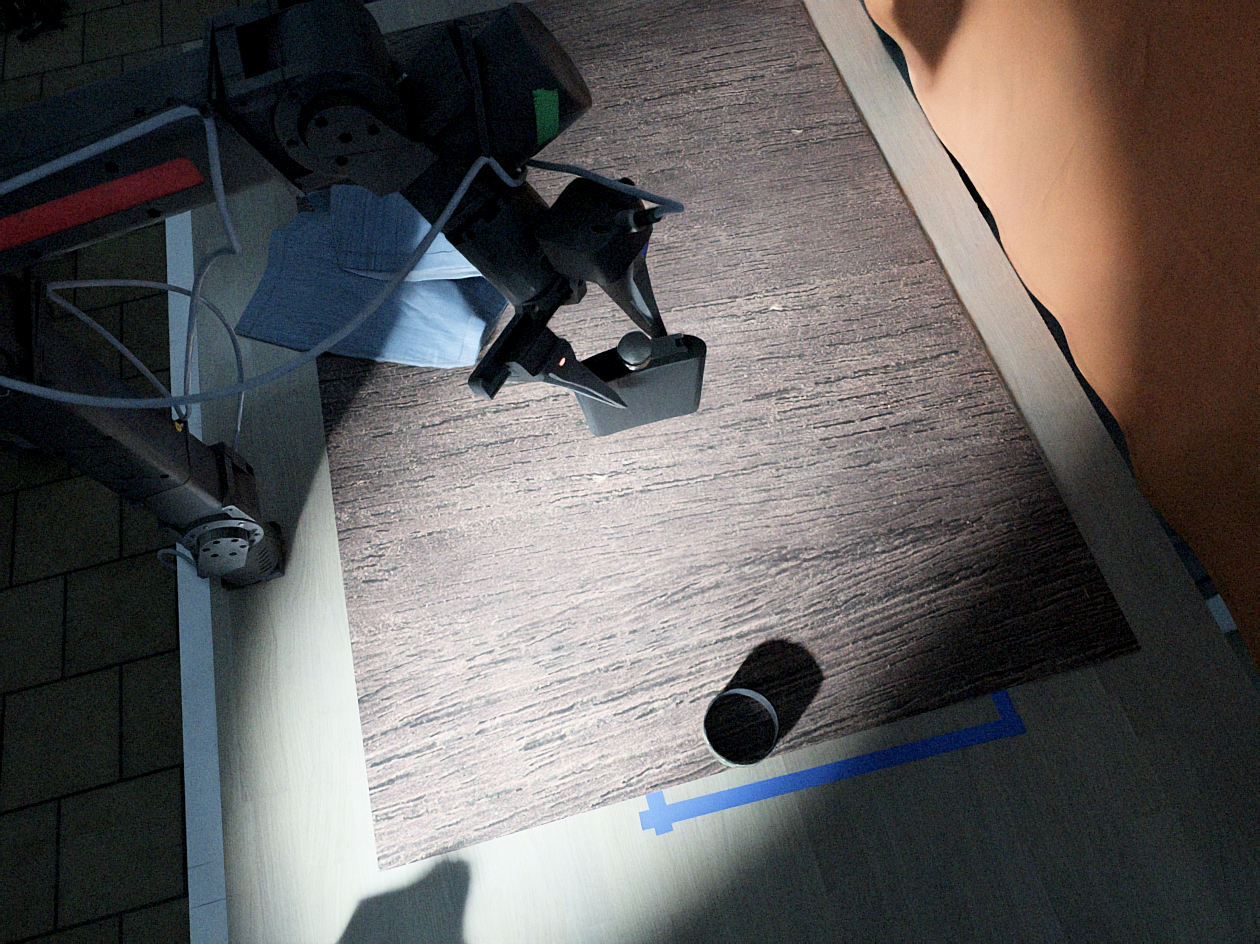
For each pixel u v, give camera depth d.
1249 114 0.574
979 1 0.826
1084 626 0.723
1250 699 0.694
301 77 0.368
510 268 0.481
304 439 0.836
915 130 0.974
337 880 0.666
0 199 0.375
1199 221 0.638
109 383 0.544
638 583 0.756
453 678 0.727
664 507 0.786
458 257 0.895
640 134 0.985
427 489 0.804
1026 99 0.807
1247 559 0.690
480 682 0.725
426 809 0.683
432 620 0.749
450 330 0.863
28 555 1.578
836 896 0.647
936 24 0.917
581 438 0.820
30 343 0.465
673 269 0.901
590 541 0.775
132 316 1.802
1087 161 0.735
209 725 0.725
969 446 0.799
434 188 0.448
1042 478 0.782
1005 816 0.665
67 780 1.402
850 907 0.643
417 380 0.856
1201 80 0.607
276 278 0.917
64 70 2.140
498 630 0.743
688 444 0.812
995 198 0.903
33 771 1.411
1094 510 0.770
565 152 0.979
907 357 0.843
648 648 0.731
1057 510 0.768
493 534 0.782
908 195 0.934
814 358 0.847
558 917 0.649
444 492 0.802
